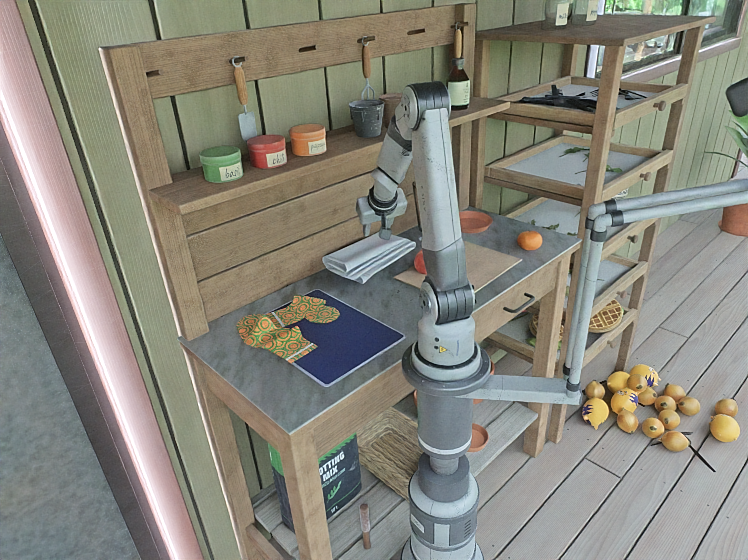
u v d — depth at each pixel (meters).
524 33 1.556
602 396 2.236
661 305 2.863
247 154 1.247
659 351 2.532
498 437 1.829
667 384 2.235
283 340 1.206
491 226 1.716
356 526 1.562
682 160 3.447
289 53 1.225
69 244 1.043
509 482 1.936
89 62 0.980
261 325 1.243
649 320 2.751
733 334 2.639
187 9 1.067
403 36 1.444
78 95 0.985
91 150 1.030
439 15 1.511
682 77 1.799
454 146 1.735
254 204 1.295
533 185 1.764
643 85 1.871
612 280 2.079
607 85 1.436
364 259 1.424
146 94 1.009
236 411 1.241
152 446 1.329
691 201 0.790
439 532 1.189
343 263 1.389
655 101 1.648
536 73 1.982
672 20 1.664
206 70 1.106
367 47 1.333
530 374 2.436
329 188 1.442
